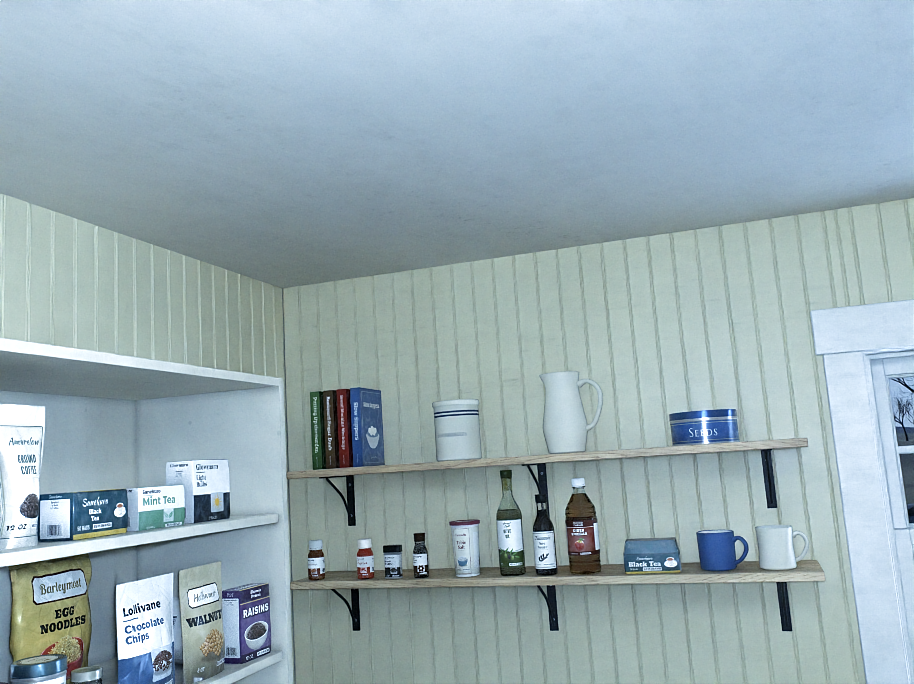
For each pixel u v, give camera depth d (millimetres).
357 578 2325
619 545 2283
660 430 2285
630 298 2355
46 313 1778
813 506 2142
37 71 1220
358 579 2302
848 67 1377
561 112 1479
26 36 1125
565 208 2048
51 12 1072
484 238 2273
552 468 2367
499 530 2197
